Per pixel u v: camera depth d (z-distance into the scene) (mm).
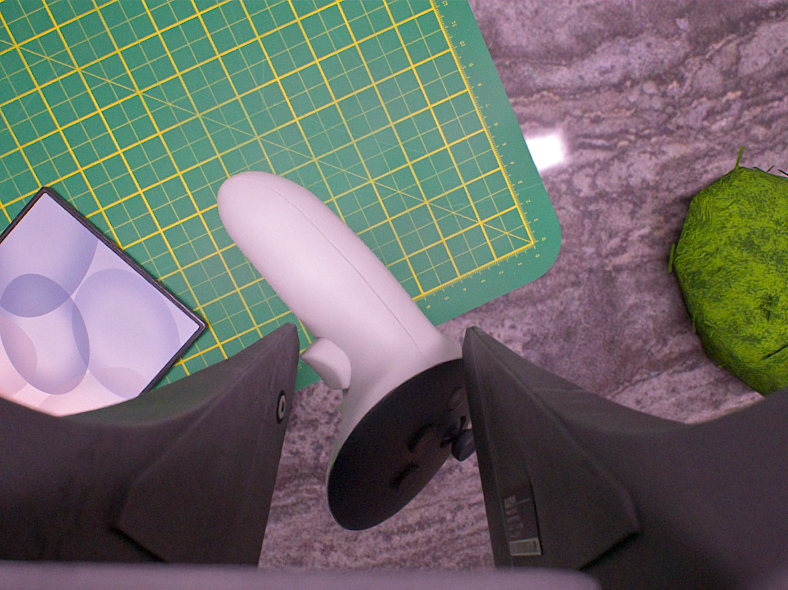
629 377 339
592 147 321
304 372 321
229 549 92
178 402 78
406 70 305
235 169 305
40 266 298
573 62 314
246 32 297
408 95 307
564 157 320
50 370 304
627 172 324
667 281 334
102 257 300
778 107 326
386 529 339
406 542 341
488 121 312
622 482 58
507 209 319
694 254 300
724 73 322
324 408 327
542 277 328
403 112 308
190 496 72
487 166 315
